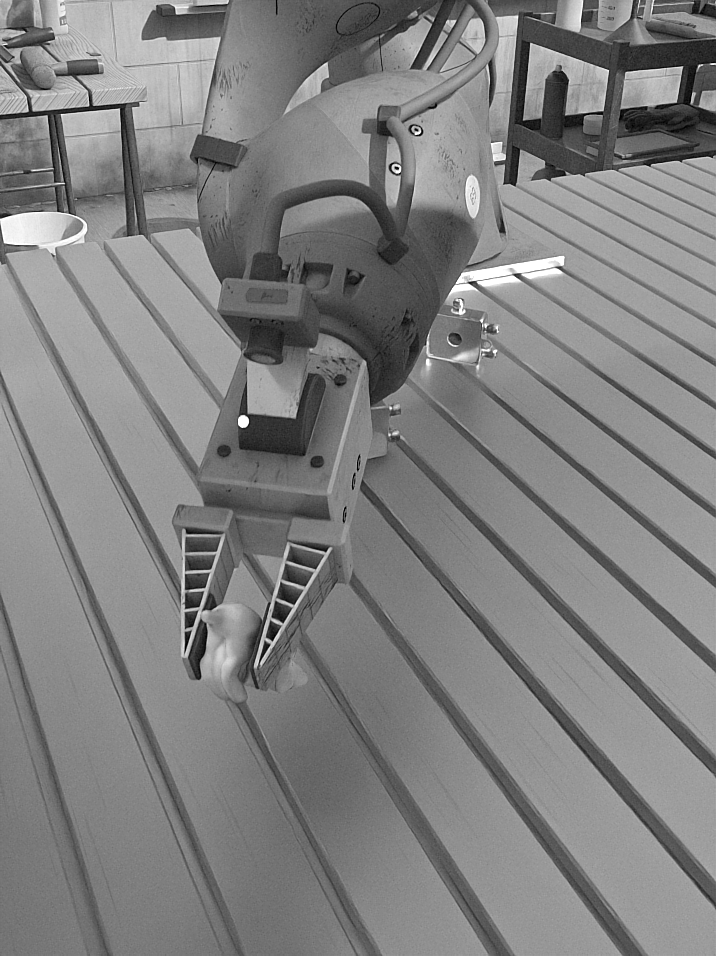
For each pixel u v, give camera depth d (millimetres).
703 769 602
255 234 590
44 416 922
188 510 492
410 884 537
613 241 1292
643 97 4949
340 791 586
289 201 476
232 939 524
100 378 981
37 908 523
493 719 632
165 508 809
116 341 1047
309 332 462
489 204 1193
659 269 1220
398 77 615
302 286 447
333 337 542
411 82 611
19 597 719
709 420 932
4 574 740
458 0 674
